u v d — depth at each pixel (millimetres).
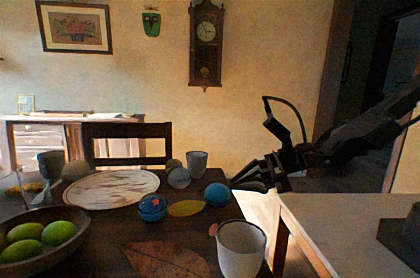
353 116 3413
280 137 394
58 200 577
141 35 1984
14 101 2016
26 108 1897
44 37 1887
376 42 2992
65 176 668
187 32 2019
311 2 2068
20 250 333
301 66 2221
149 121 2201
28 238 379
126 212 529
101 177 699
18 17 1845
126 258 388
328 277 377
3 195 596
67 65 1984
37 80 1990
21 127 1733
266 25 2078
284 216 568
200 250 411
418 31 5067
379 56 3001
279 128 397
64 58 1966
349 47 3463
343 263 374
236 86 2202
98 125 944
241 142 2372
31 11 1844
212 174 774
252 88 2226
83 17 1888
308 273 1205
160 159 1005
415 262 369
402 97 339
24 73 1963
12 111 2037
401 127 332
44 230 390
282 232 615
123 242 427
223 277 353
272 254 646
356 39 3350
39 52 1932
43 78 1991
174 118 2221
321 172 2494
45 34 1890
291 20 2091
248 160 2439
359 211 538
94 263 375
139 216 514
